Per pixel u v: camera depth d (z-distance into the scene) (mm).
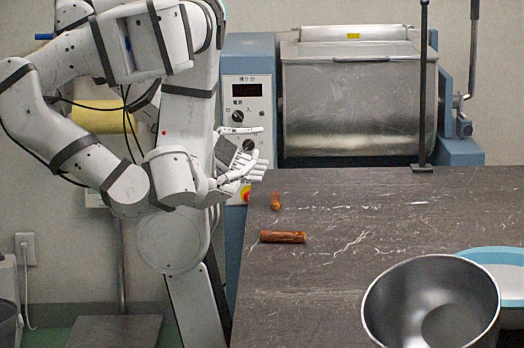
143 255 2023
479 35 3416
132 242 3582
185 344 2126
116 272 3554
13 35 3394
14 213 3550
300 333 1712
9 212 3549
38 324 3652
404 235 2216
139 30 1751
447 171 2746
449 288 1639
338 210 2408
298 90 2980
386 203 2458
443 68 3442
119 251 3527
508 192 2535
